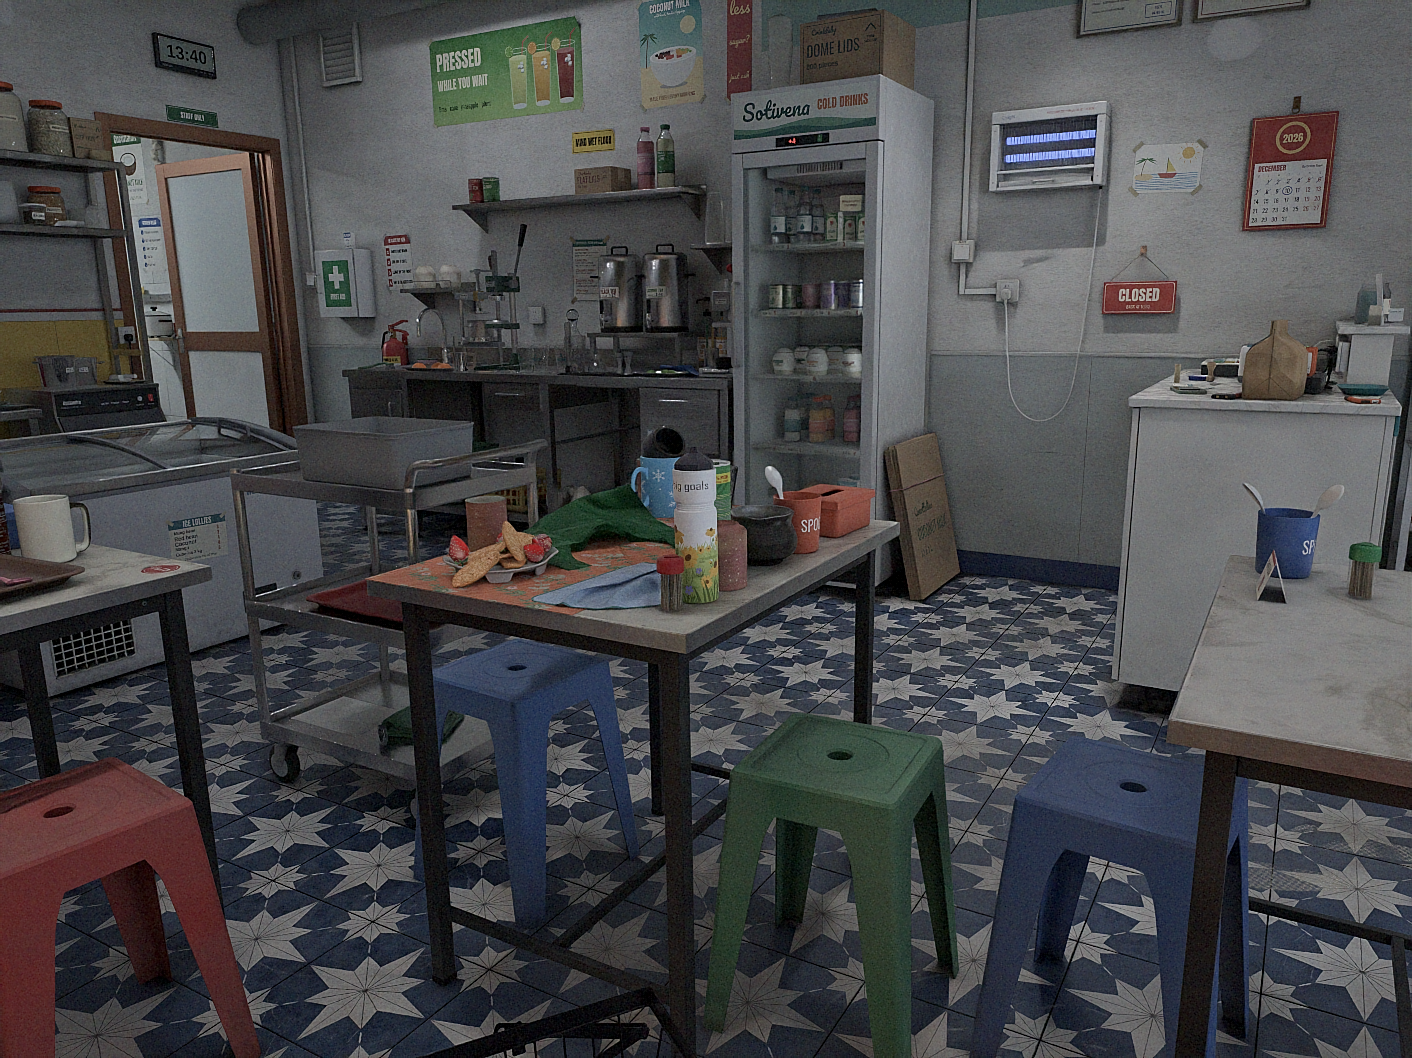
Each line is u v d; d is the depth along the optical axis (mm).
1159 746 2718
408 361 5941
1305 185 3562
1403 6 3349
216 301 6472
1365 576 1446
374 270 5939
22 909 1358
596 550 1802
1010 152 3951
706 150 4718
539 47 5064
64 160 4741
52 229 4727
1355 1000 1727
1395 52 3383
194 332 6622
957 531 4470
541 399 4709
